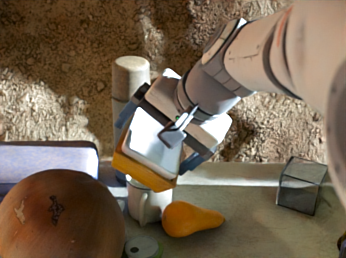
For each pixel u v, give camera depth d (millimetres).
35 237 651
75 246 657
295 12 288
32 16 1563
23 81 1611
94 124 1637
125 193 1001
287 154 1658
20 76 1607
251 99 1636
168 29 1554
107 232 696
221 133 628
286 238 908
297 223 947
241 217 954
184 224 855
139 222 880
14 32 1585
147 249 804
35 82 1615
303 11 280
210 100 567
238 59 429
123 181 1015
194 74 564
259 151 1644
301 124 1652
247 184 1051
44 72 1612
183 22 1545
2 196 875
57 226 656
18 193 691
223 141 1639
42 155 935
